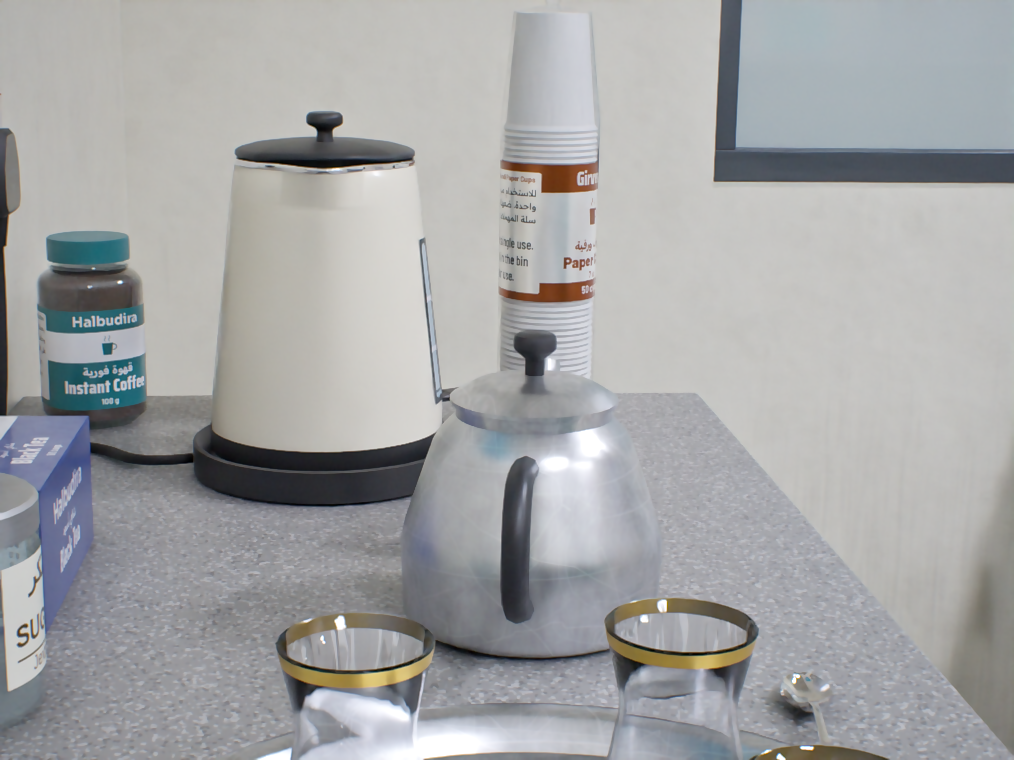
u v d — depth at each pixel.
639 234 1.985
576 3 1.918
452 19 1.909
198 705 0.737
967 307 2.041
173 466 1.115
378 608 0.859
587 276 1.201
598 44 1.930
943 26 2.059
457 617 0.795
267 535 0.974
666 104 1.953
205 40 1.890
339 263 1.020
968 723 0.731
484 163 1.949
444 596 0.797
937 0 2.051
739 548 0.963
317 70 1.909
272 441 1.039
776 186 1.996
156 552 0.941
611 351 2.014
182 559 0.930
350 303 1.026
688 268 1.999
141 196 1.923
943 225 2.015
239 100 1.909
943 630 2.134
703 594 0.887
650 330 2.012
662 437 1.210
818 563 0.939
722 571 0.923
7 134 0.955
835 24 2.046
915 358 2.050
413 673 0.568
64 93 1.514
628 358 2.017
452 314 1.986
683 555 0.949
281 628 0.830
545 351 0.813
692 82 1.950
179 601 0.865
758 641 0.822
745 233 1.996
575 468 0.787
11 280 1.280
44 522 0.813
